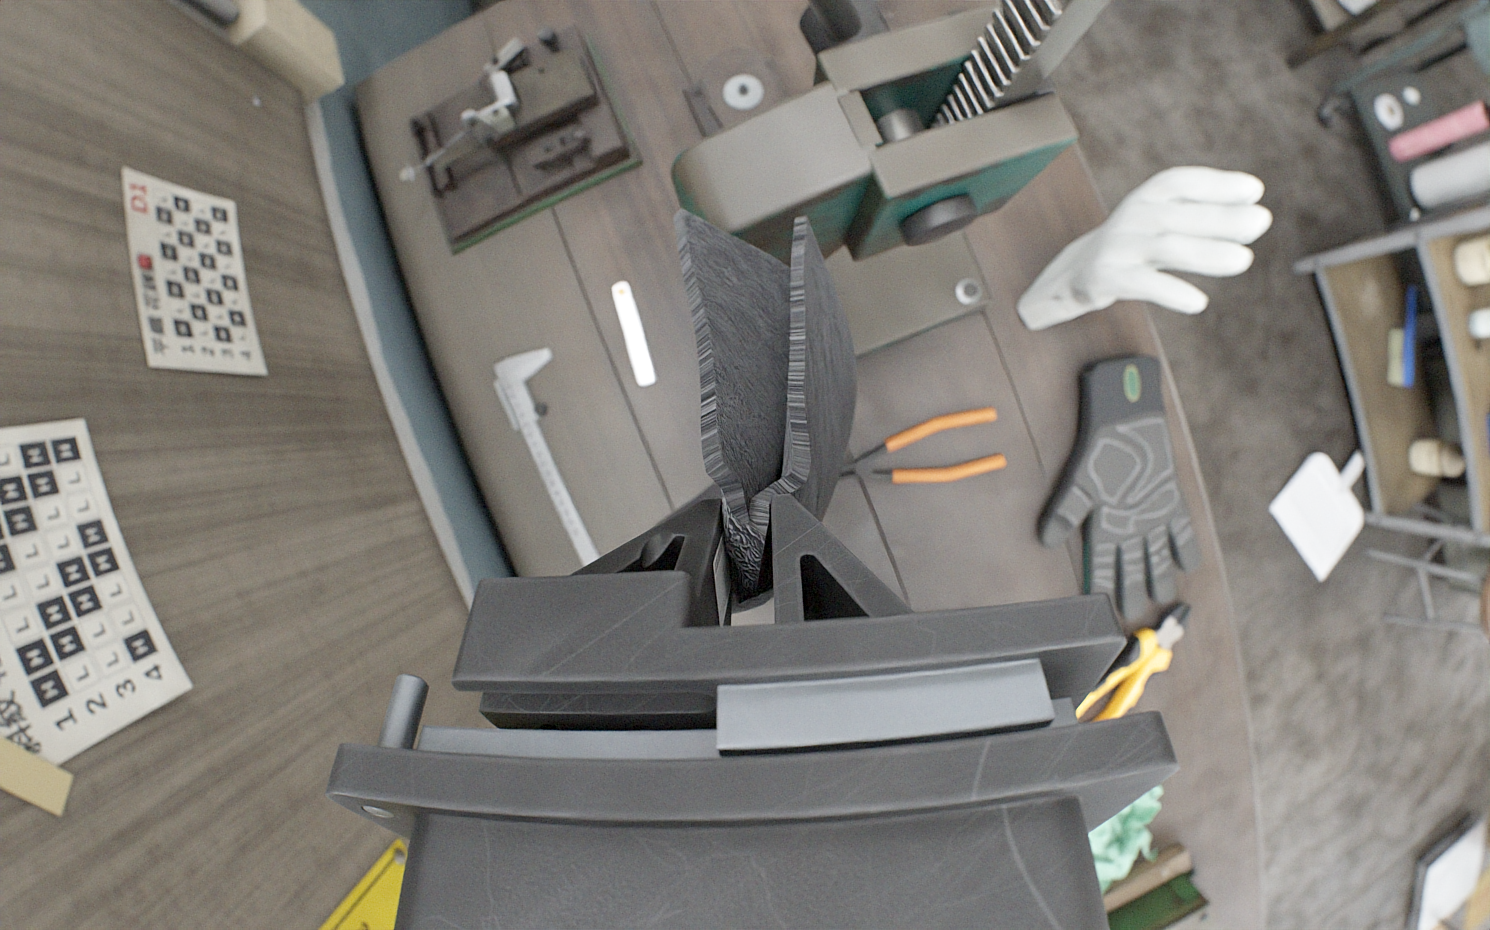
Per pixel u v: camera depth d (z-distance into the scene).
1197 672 0.593
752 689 0.074
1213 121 1.358
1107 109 1.360
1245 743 0.602
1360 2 1.034
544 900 0.058
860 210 0.260
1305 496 1.442
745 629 0.077
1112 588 0.562
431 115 0.519
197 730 0.185
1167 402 0.569
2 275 0.138
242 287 0.294
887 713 0.070
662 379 0.568
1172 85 1.350
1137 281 0.369
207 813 0.172
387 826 0.074
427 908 0.057
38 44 0.149
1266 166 1.366
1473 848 1.485
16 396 0.141
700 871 0.060
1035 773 0.061
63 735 0.126
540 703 0.082
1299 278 1.393
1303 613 1.473
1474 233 0.916
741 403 0.145
